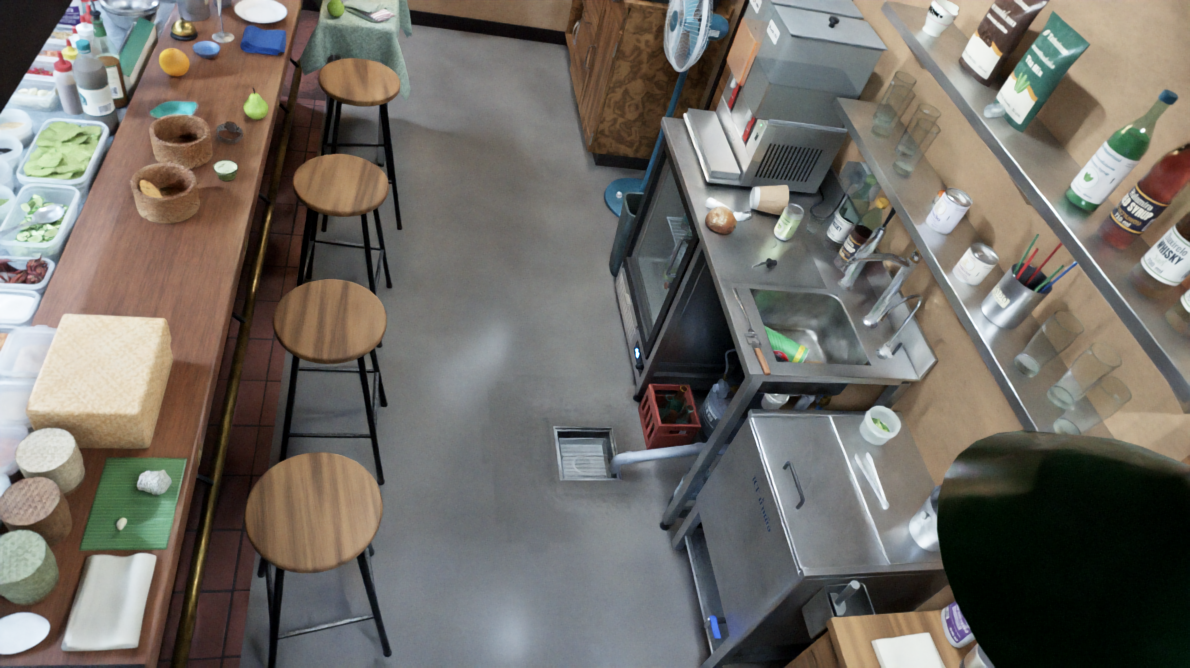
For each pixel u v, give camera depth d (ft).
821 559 6.340
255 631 7.421
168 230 6.411
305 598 7.735
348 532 6.050
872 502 6.809
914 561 6.491
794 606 6.680
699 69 12.578
